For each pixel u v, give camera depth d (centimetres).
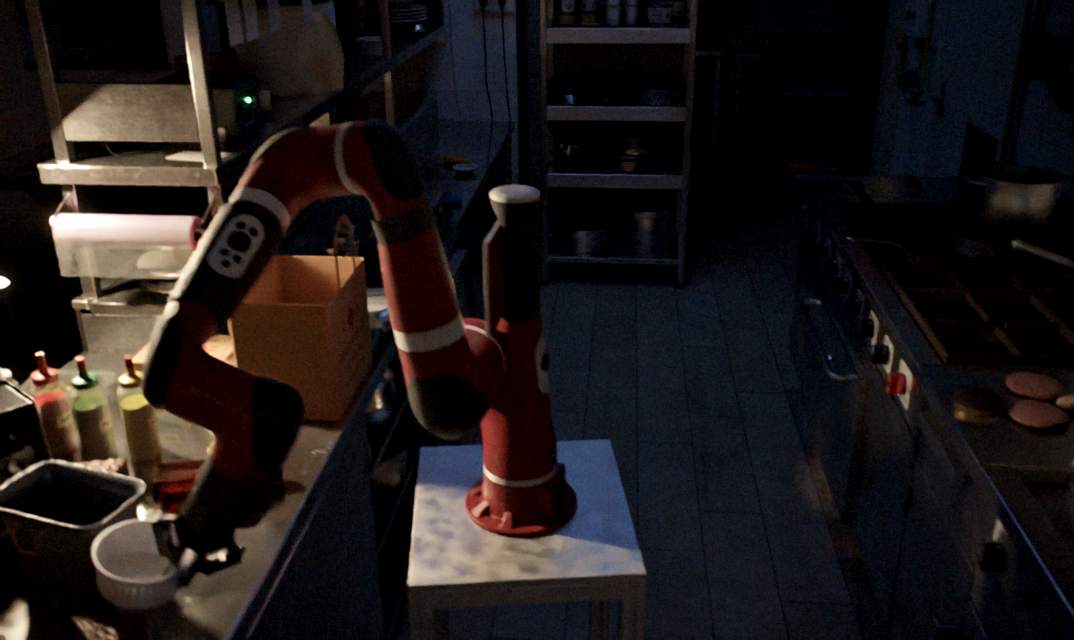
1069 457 171.3
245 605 139.4
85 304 215.8
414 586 158.0
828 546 293.0
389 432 237.1
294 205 137.1
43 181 205.4
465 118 465.9
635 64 498.0
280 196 134.5
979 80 383.7
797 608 267.1
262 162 137.0
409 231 136.5
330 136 135.6
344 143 134.2
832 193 330.4
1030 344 272.7
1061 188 281.0
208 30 483.7
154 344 115.5
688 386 392.1
